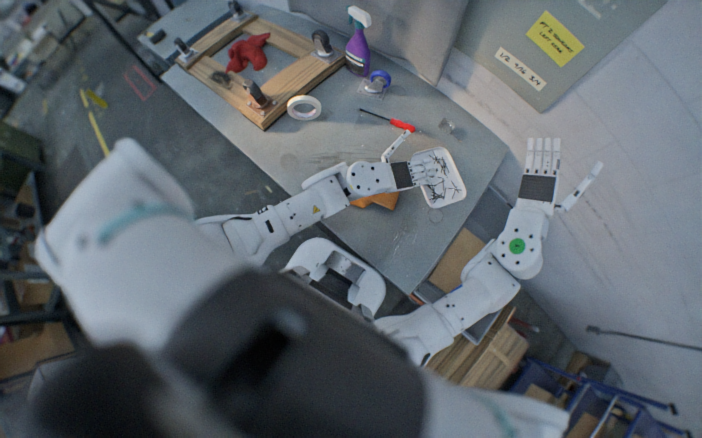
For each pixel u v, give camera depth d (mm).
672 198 288
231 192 1615
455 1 389
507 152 775
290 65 752
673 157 243
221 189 1620
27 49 1463
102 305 68
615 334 790
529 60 428
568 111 452
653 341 533
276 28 829
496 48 475
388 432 68
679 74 150
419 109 770
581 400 703
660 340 497
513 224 345
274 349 282
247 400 70
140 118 1779
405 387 88
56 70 2208
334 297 520
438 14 452
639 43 182
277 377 72
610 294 718
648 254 438
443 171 719
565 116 472
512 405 129
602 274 711
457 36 531
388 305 1472
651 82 207
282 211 468
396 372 95
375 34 677
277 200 1601
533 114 563
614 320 771
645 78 214
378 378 87
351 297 889
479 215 1107
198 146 1692
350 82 793
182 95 801
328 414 68
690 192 234
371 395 78
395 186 590
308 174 724
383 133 750
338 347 94
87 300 68
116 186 114
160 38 883
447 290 1072
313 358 83
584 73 329
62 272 72
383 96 776
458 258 1098
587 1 204
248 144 747
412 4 491
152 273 82
